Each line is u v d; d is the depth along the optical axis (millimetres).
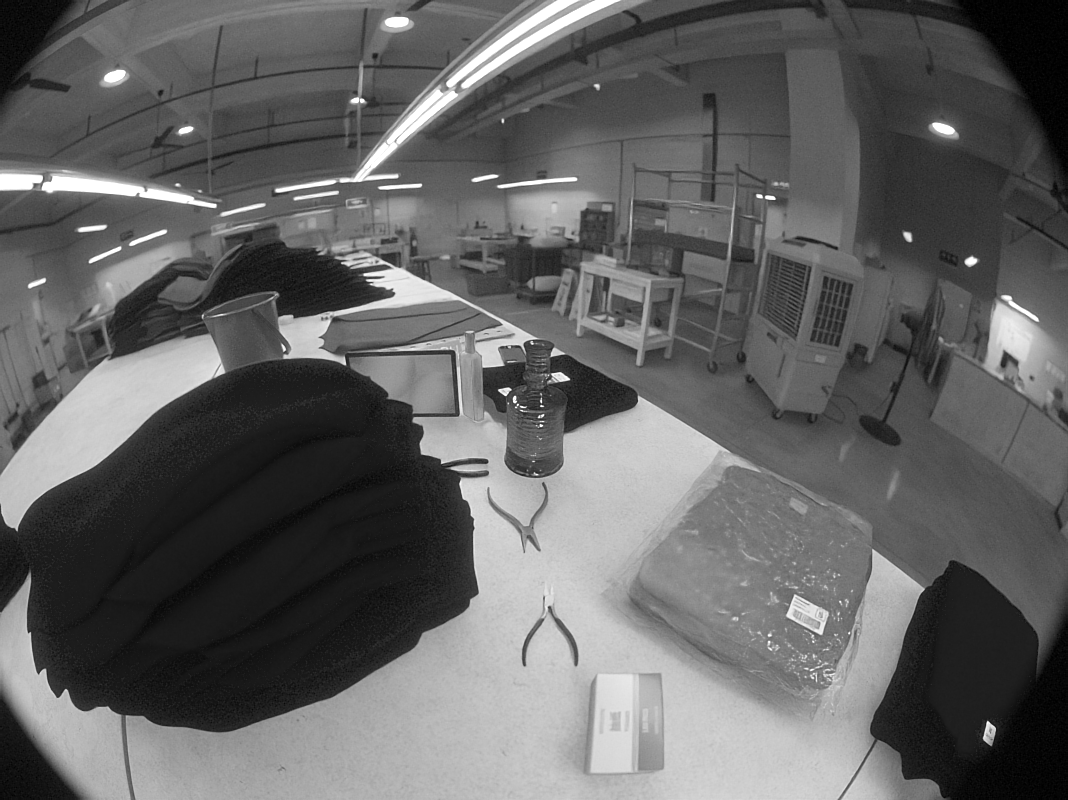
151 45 1064
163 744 142
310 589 247
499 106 6760
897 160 3459
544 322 4586
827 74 1535
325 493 239
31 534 131
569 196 7962
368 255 4241
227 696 201
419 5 1599
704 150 4570
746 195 4334
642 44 3209
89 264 4717
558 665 358
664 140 5231
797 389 2297
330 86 4292
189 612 153
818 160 2096
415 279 2505
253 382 325
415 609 325
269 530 234
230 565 200
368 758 234
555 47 4506
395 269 3018
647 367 3385
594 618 416
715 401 2797
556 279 5469
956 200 2552
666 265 5682
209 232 6697
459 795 209
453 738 271
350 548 261
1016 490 1045
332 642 263
